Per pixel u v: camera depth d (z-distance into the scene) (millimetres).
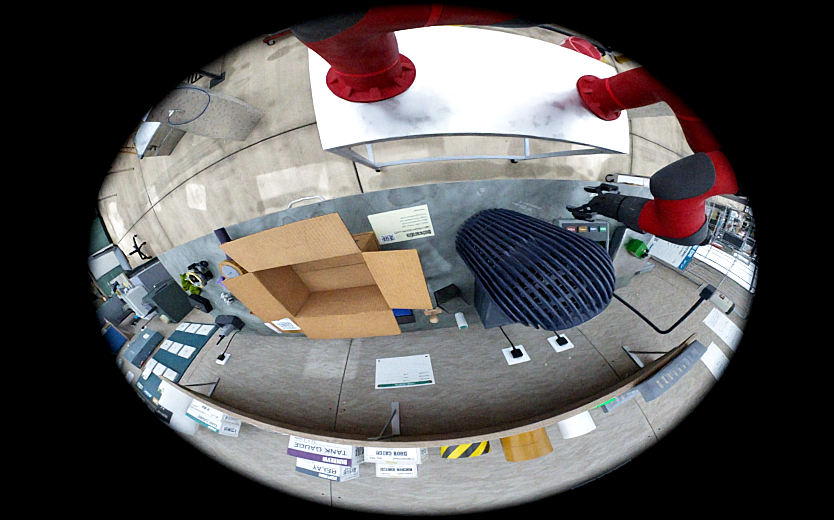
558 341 561
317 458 163
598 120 291
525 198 432
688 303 462
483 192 418
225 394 380
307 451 177
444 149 1039
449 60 211
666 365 173
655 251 461
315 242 299
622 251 506
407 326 732
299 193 1128
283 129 816
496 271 283
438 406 426
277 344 710
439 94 279
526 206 446
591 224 453
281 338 751
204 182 901
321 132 315
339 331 463
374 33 58
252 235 262
